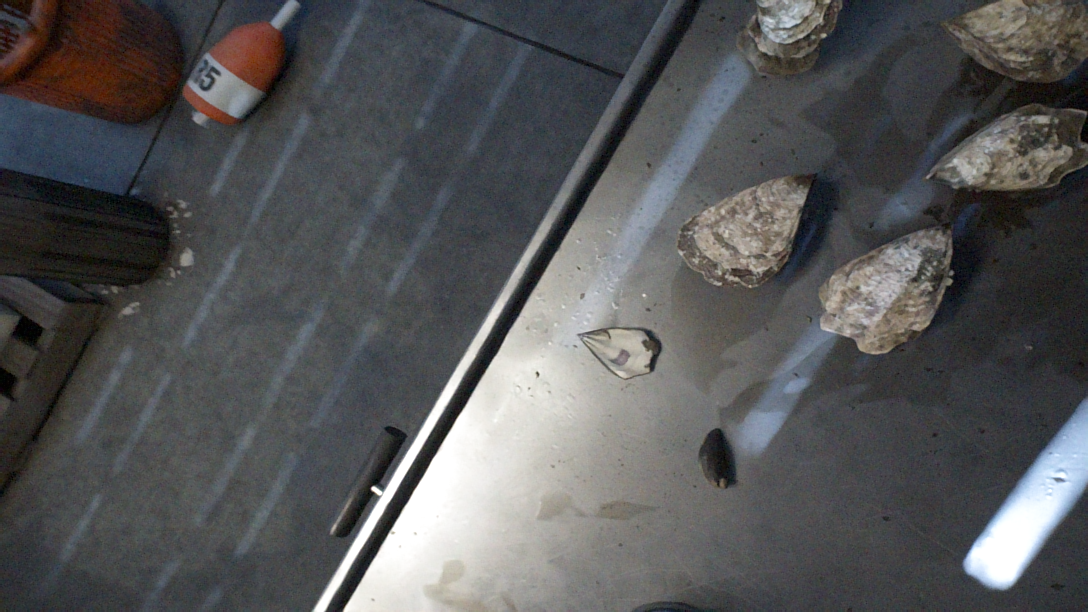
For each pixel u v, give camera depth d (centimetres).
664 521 48.7
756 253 44.6
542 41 151.3
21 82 157.1
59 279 168.6
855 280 42.8
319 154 168.4
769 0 43.6
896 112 45.6
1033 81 42.9
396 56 163.0
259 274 171.9
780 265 44.6
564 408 51.5
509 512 52.5
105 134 190.5
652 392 49.5
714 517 47.7
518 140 151.7
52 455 189.2
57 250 157.1
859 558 44.7
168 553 175.1
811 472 45.9
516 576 52.0
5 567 190.7
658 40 49.2
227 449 171.6
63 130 195.2
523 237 149.9
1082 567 41.3
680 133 50.0
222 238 176.2
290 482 165.2
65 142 194.8
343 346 163.0
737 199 45.6
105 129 190.6
